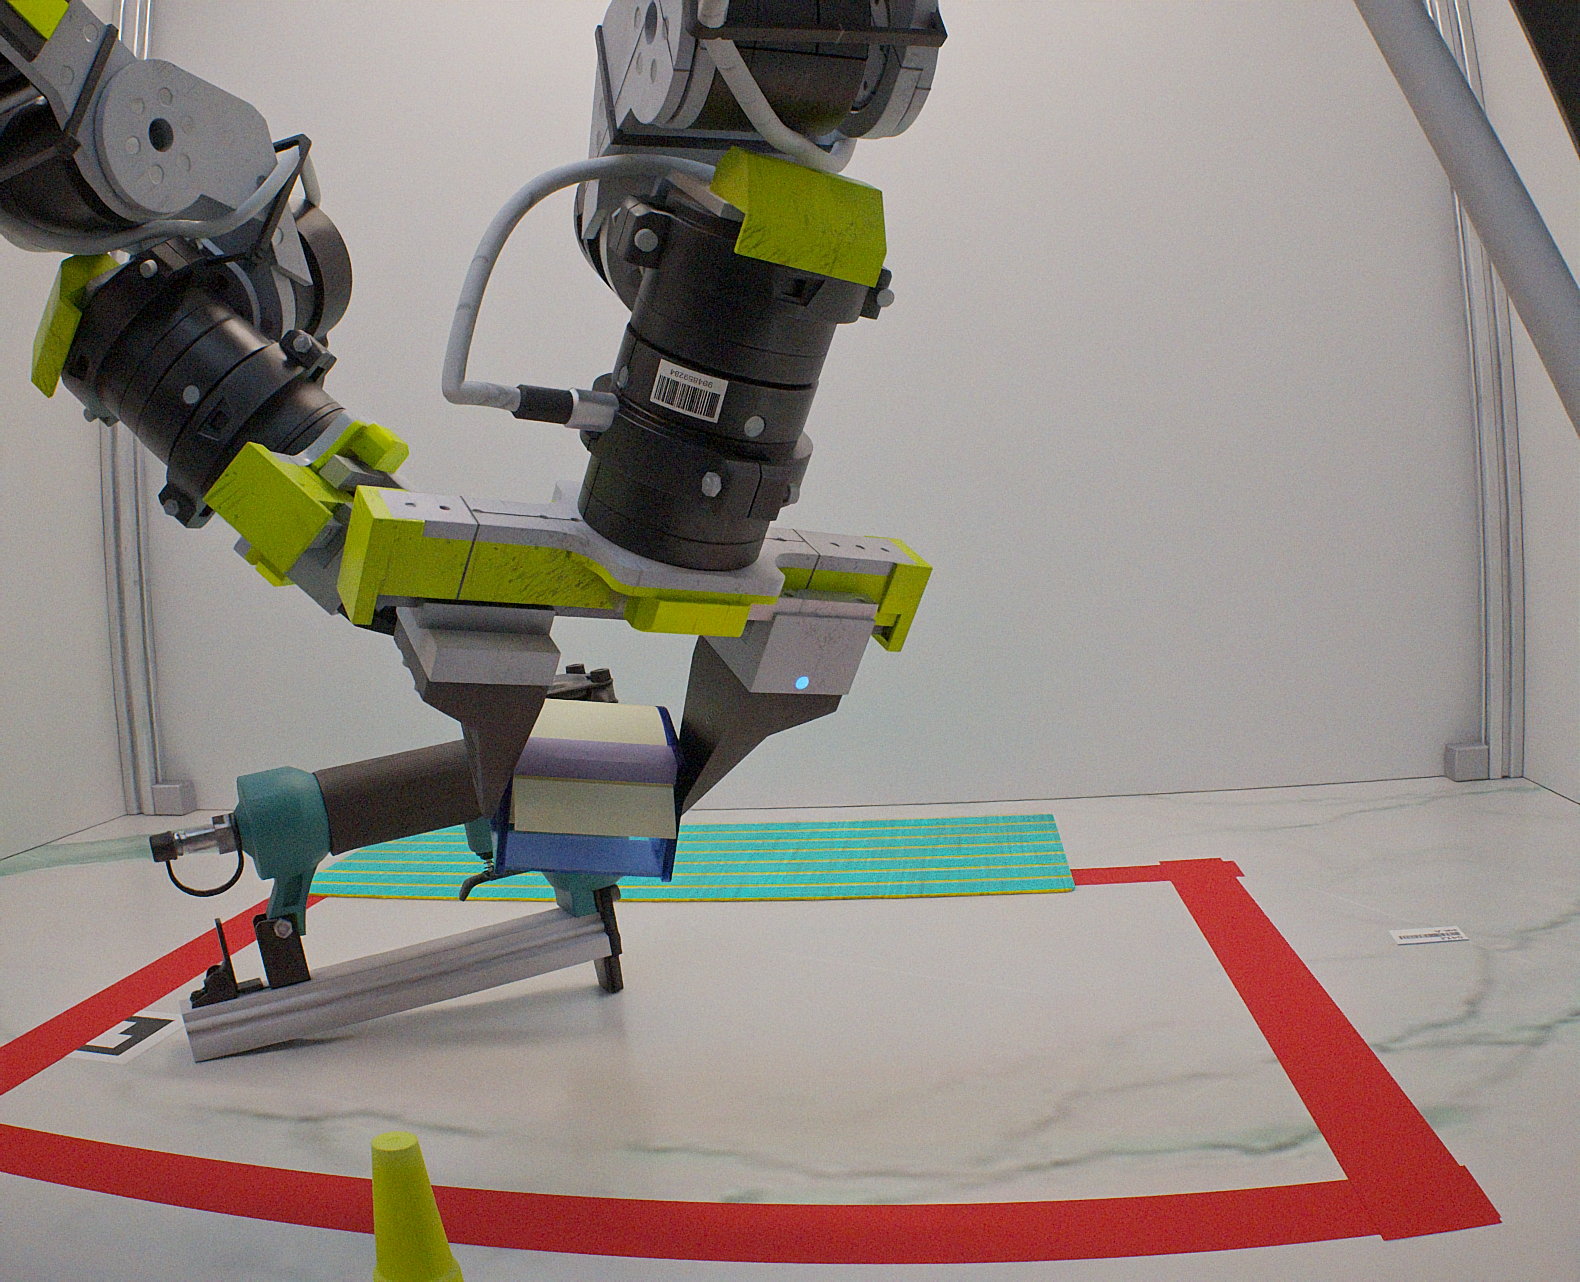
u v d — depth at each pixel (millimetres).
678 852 950
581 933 644
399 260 1104
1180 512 1048
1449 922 665
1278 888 767
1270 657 1046
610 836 641
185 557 1142
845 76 342
